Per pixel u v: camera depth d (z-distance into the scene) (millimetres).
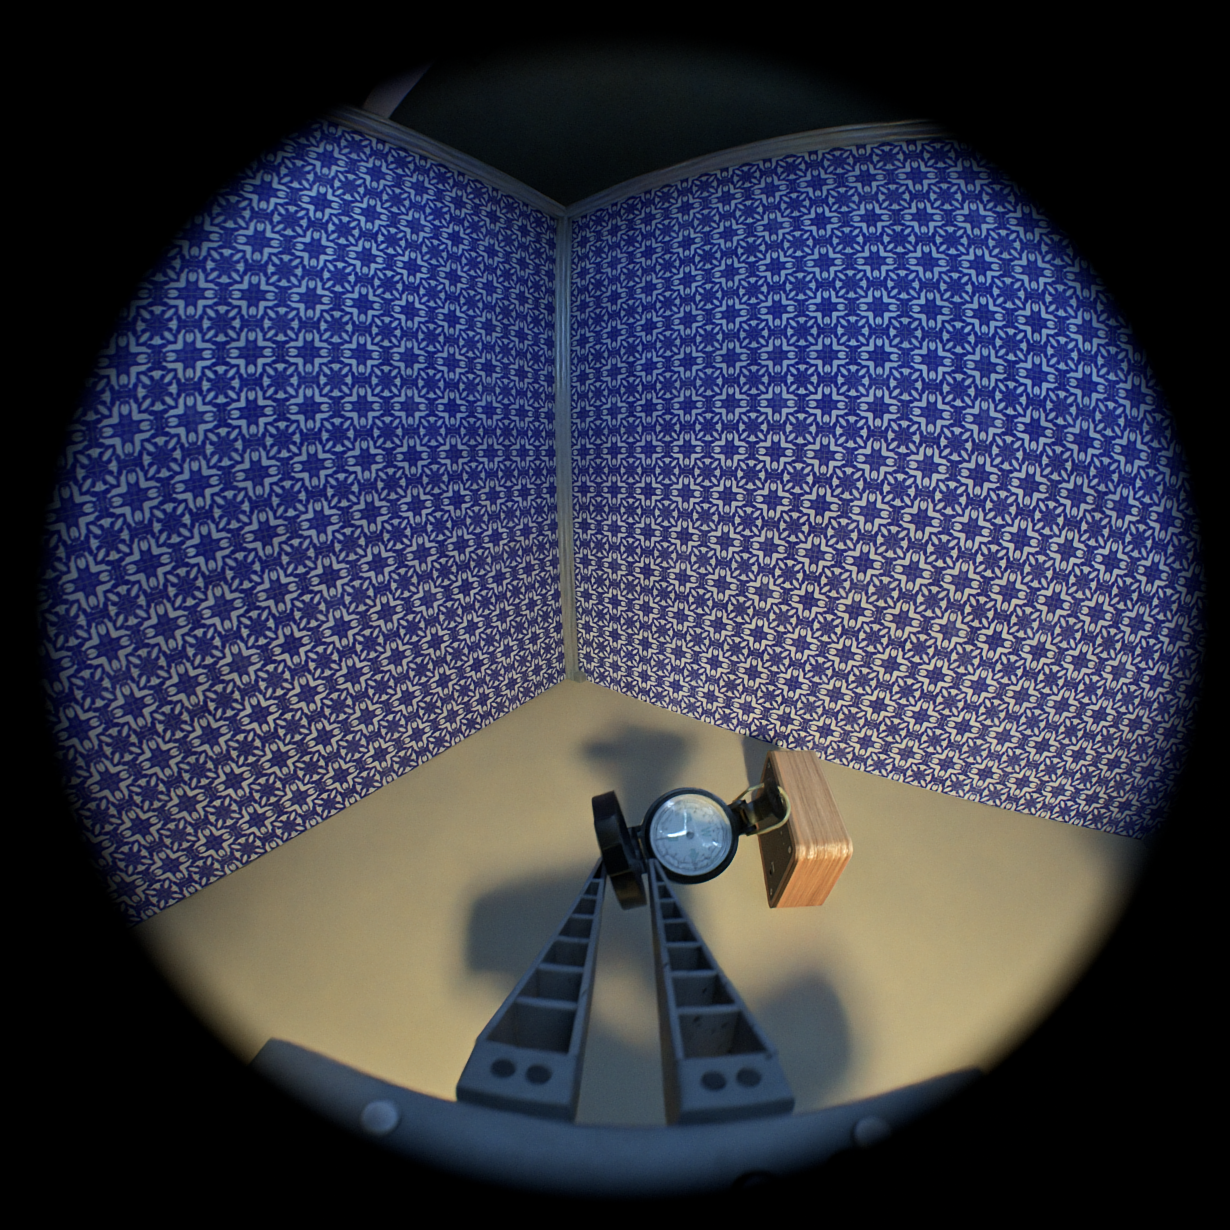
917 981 217
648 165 820
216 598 276
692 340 466
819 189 295
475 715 604
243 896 267
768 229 352
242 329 226
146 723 219
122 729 198
